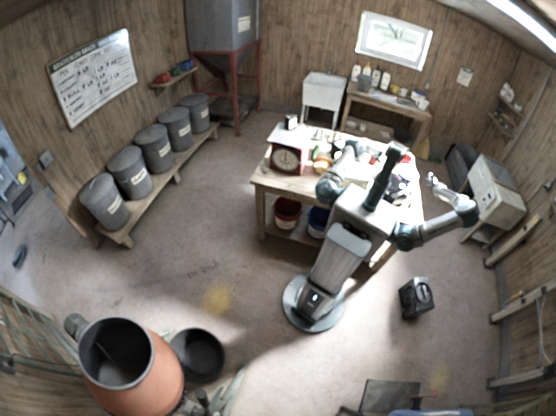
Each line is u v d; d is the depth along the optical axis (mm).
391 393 1075
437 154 3463
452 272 2022
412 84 2811
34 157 1055
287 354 1542
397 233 882
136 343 861
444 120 2990
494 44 1773
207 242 2171
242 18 2245
